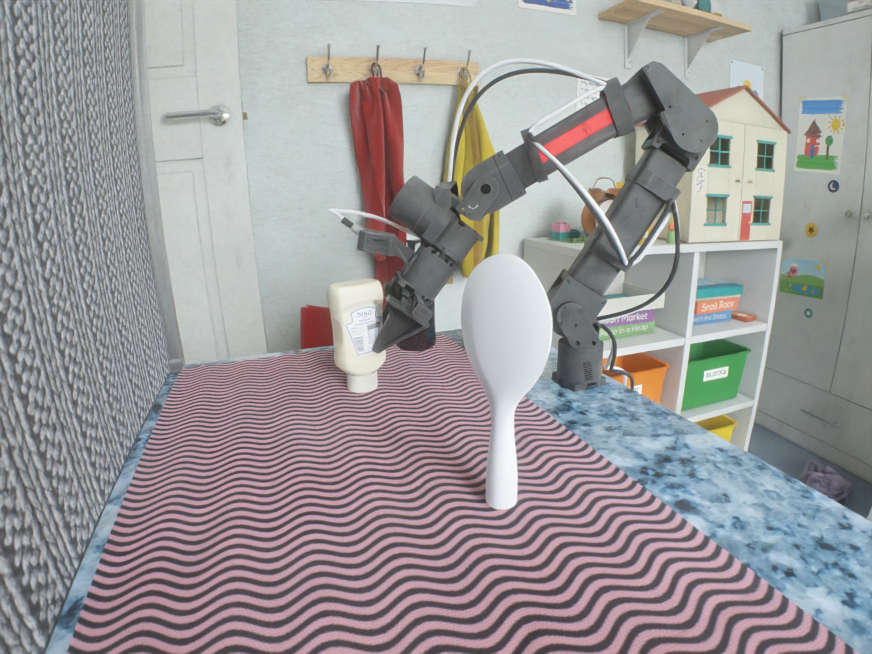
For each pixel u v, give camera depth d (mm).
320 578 319
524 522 373
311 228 1335
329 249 1366
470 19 1305
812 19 1688
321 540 358
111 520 372
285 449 494
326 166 1302
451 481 433
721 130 1272
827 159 1576
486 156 1321
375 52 1256
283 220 1305
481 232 1380
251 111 1203
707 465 434
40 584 254
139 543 345
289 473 450
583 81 1458
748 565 305
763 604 268
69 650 241
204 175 1132
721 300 1530
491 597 300
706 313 1517
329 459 474
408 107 1325
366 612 290
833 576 279
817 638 234
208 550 343
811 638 235
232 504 401
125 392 499
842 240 1573
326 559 338
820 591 269
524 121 1438
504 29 1342
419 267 602
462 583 313
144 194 658
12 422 262
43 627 244
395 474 446
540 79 1416
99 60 469
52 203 352
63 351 354
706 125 494
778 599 269
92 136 452
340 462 468
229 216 1170
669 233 1343
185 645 257
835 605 256
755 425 2050
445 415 563
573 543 346
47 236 341
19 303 289
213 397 627
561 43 1404
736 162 1318
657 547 333
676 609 276
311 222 1330
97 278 451
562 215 1562
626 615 276
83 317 405
